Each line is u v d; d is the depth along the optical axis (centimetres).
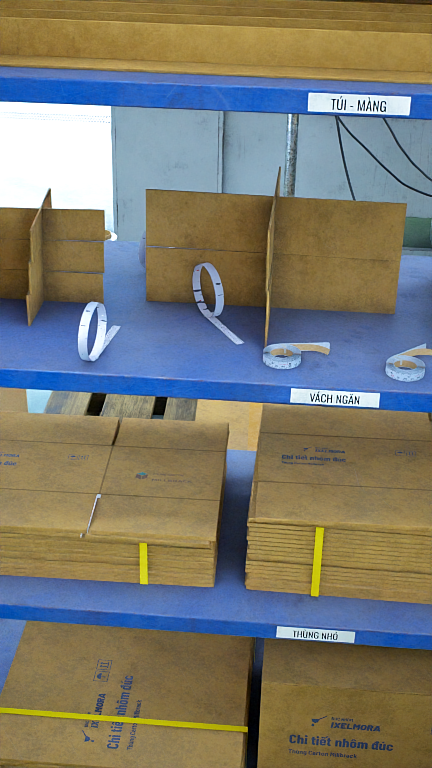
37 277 164.0
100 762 187.8
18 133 591.6
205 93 130.7
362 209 161.2
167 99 131.4
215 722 196.3
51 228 165.4
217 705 199.9
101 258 167.1
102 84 131.2
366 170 396.1
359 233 163.1
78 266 167.9
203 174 399.9
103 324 155.9
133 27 136.7
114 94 131.7
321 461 182.1
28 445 193.8
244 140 394.6
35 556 175.9
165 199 163.6
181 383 150.0
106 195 506.9
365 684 183.6
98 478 185.1
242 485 201.7
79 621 172.0
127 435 197.4
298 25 141.1
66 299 170.4
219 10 147.5
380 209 161.0
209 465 189.3
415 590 172.7
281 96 130.1
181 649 212.6
